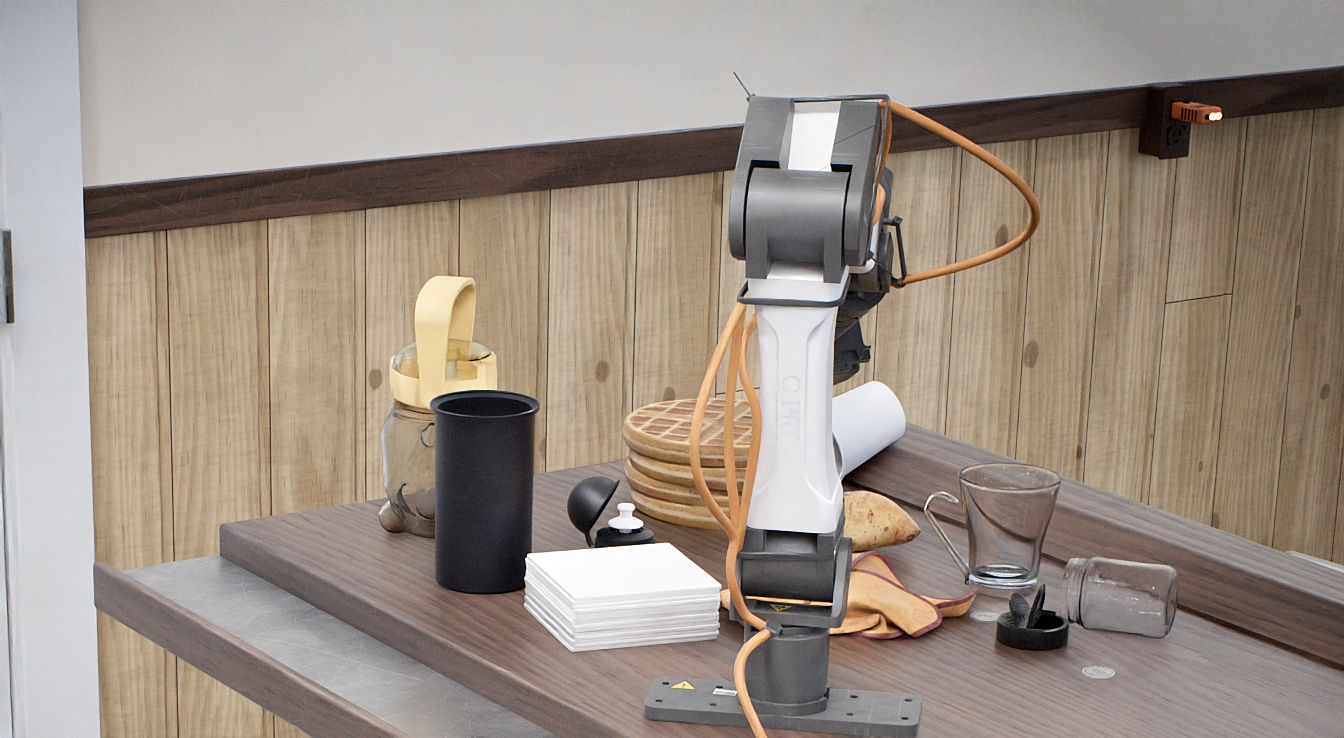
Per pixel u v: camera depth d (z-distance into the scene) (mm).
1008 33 4605
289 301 4091
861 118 2250
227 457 4108
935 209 4626
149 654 4130
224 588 2759
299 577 2733
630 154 4293
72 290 3899
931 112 4552
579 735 2405
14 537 3968
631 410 4435
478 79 4147
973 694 2447
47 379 3915
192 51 3915
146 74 3891
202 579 2782
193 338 4031
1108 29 4705
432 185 4139
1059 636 2549
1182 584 2673
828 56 4442
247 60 3959
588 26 4214
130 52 3871
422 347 2735
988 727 2378
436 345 2732
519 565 2665
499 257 4244
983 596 2678
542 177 4227
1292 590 2611
